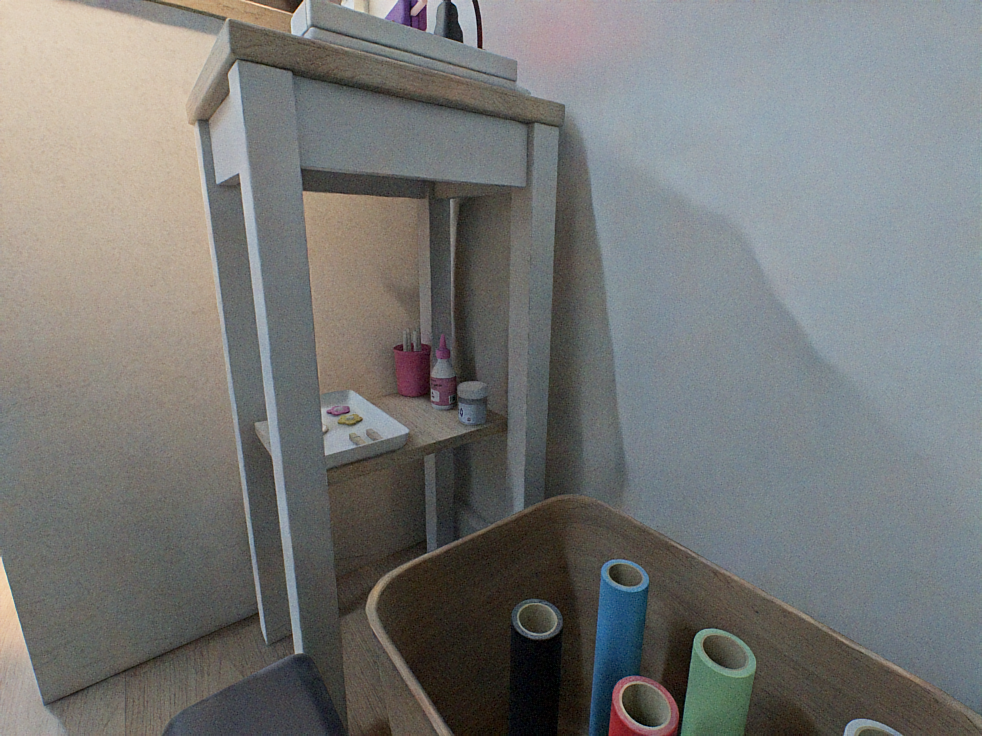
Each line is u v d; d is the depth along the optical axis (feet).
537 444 2.076
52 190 1.715
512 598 1.759
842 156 1.193
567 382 2.092
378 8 2.959
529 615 1.275
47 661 1.985
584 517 1.853
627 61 1.634
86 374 1.878
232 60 1.145
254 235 1.243
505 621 1.749
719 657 1.190
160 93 1.848
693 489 1.666
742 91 1.356
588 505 1.842
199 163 1.834
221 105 1.519
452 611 1.587
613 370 1.876
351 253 2.444
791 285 1.326
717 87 1.409
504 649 1.762
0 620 2.449
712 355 1.540
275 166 1.224
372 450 1.724
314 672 0.543
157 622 2.219
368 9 3.053
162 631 2.240
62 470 1.891
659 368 1.706
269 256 1.257
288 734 0.469
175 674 2.158
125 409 1.980
